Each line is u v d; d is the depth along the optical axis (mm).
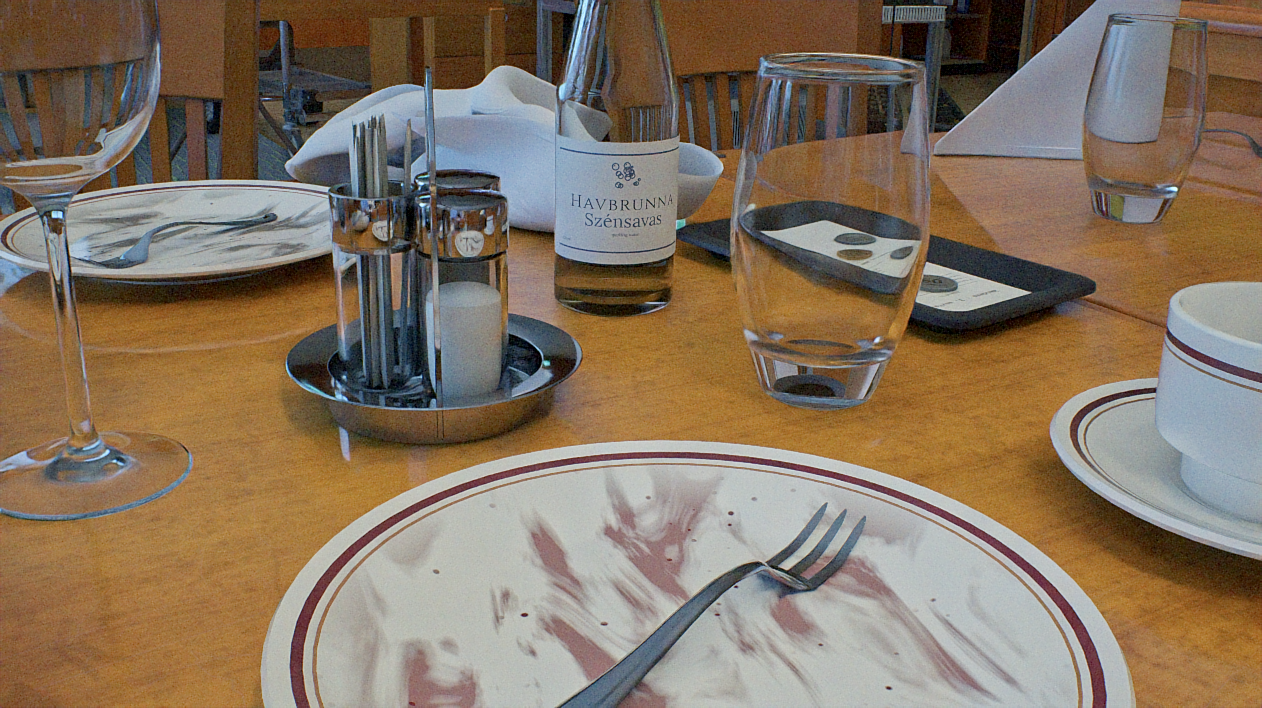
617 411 474
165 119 1278
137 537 368
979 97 7071
